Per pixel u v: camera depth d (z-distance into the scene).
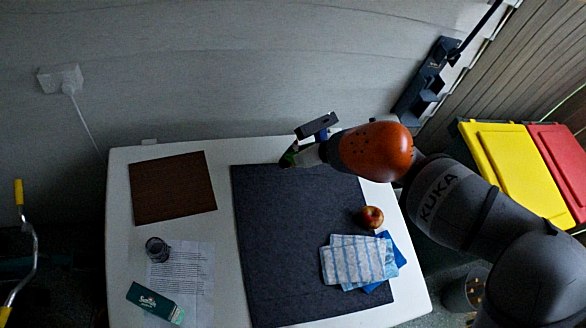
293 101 1.031
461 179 0.450
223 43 0.752
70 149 0.939
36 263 0.809
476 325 0.361
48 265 0.990
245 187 0.851
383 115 1.202
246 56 0.824
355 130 0.641
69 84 0.646
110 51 0.666
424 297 0.800
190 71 0.814
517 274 0.307
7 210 1.157
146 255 0.702
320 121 0.752
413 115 1.164
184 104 0.923
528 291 0.287
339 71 0.947
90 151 0.979
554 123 1.375
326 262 0.779
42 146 0.882
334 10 0.747
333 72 0.945
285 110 1.056
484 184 0.443
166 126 0.997
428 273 1.396
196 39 0.721
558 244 0.312
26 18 0.524
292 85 0.950
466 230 0.427
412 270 0.836
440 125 1.375
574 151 1.233
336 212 0.873
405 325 1.564
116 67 0.727
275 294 0.724
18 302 1.123
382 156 0.569
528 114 1.468
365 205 0.905
